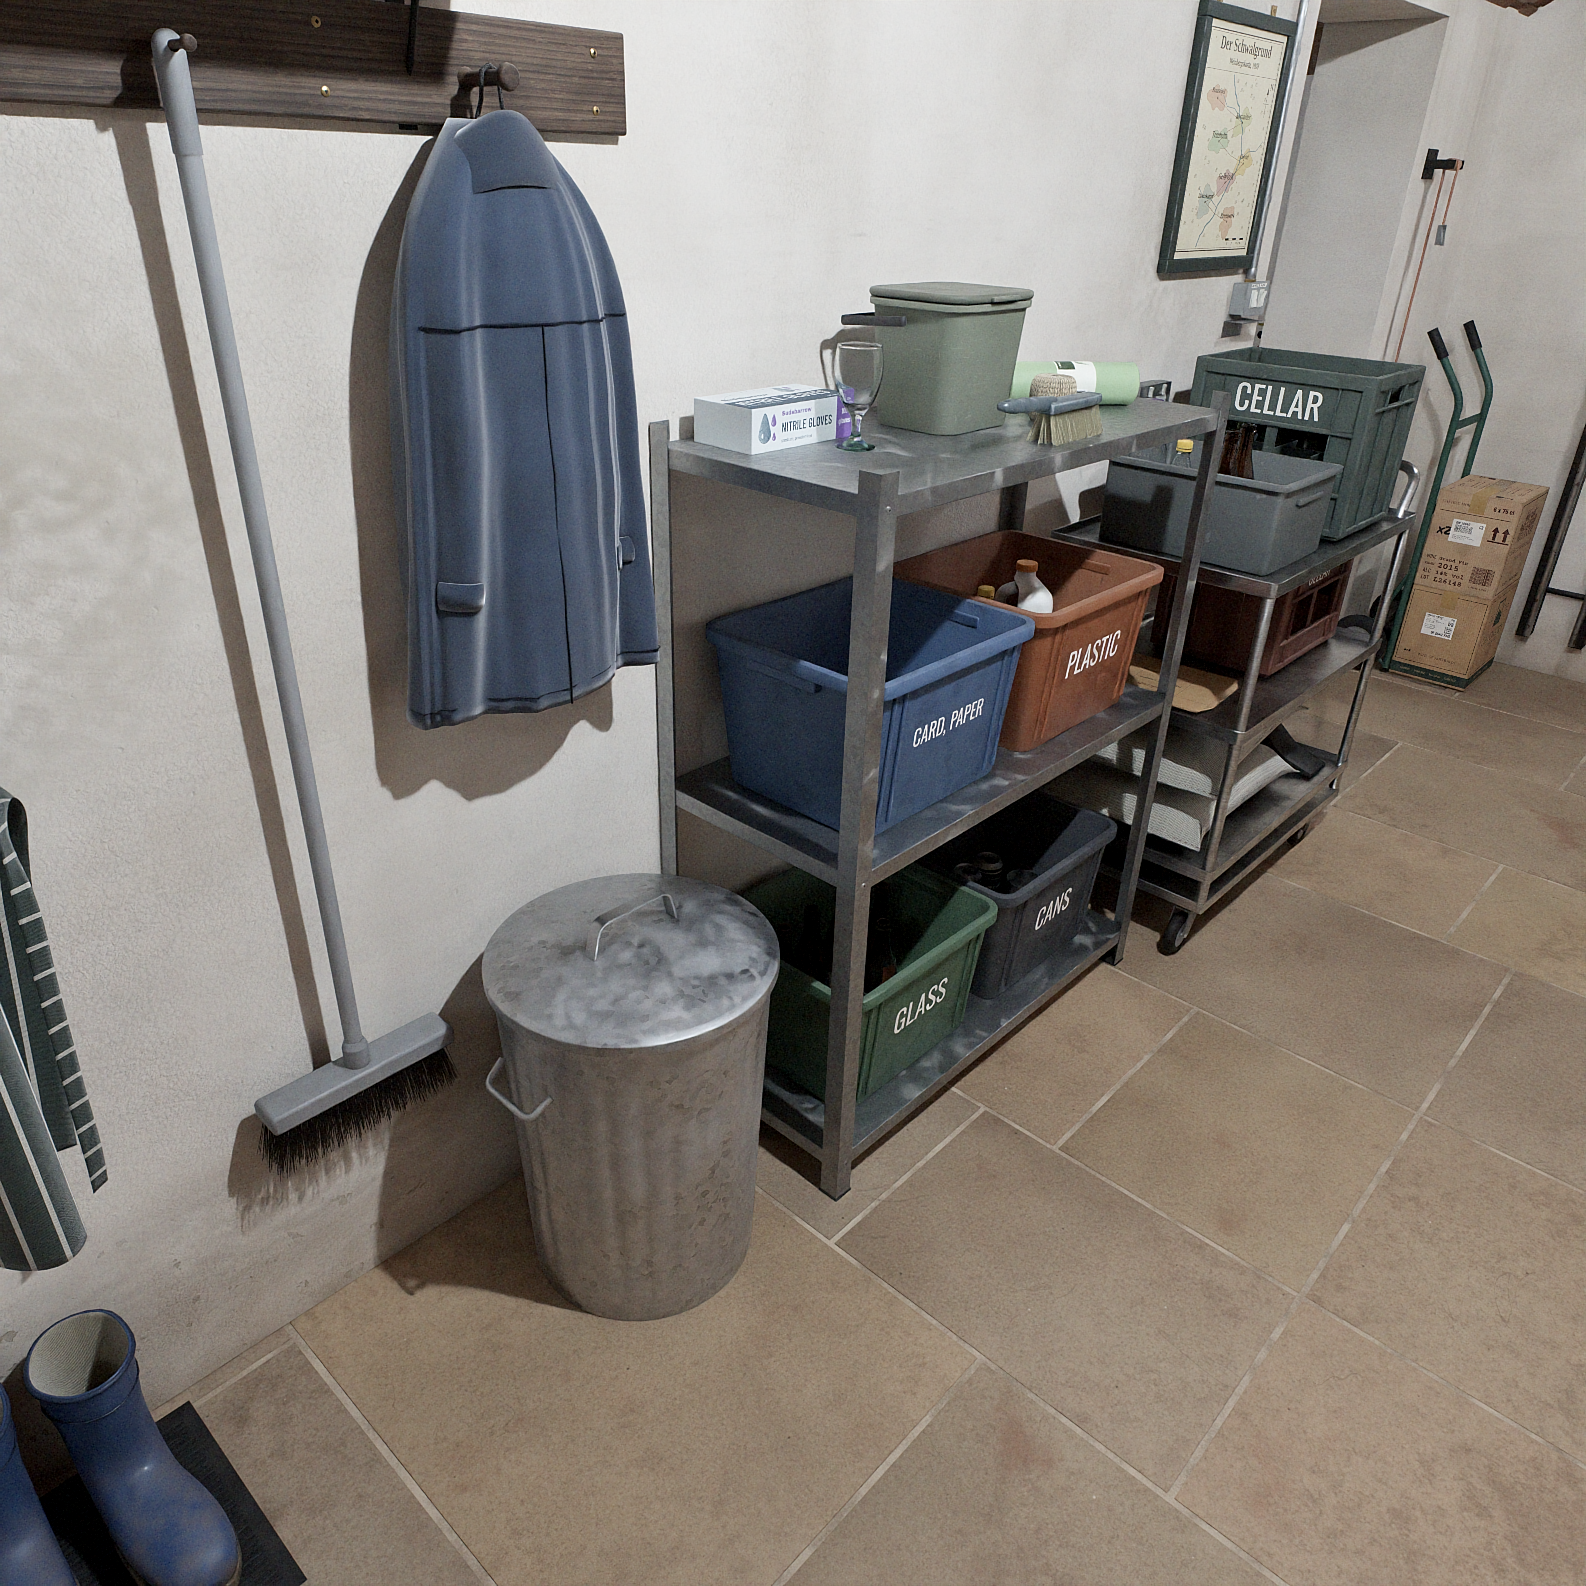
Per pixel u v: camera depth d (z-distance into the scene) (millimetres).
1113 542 2510
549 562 1465
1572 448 4006
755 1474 1565
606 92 1430
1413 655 4165
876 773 1631
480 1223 1923
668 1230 1681
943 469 1588
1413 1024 2453
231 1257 1629
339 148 1244
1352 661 2750
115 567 1221
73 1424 1365
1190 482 2355
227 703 1359
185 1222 1555
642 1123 1566
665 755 1904
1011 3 1935
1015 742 2073
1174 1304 1822
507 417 1375
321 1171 1696
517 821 1745
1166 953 2655
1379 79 3424
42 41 1019
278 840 1466
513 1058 1594
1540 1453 1623
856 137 1782
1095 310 2437
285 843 1475
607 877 1823
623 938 1637
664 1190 1635
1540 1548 1509
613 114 1447
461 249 1260
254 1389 1653
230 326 1165
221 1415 1617
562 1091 1548
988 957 2277
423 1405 1638
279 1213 1665
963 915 2209
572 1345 1728
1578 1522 1540
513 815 1736
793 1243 1905
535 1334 1743
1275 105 2665
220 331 1159
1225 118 2528
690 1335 1749
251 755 1402
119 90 1071
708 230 1637
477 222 1271
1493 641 4180
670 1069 1525
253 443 1221
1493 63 3631
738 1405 1652
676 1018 1518
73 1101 1281
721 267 1676
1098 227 2343
